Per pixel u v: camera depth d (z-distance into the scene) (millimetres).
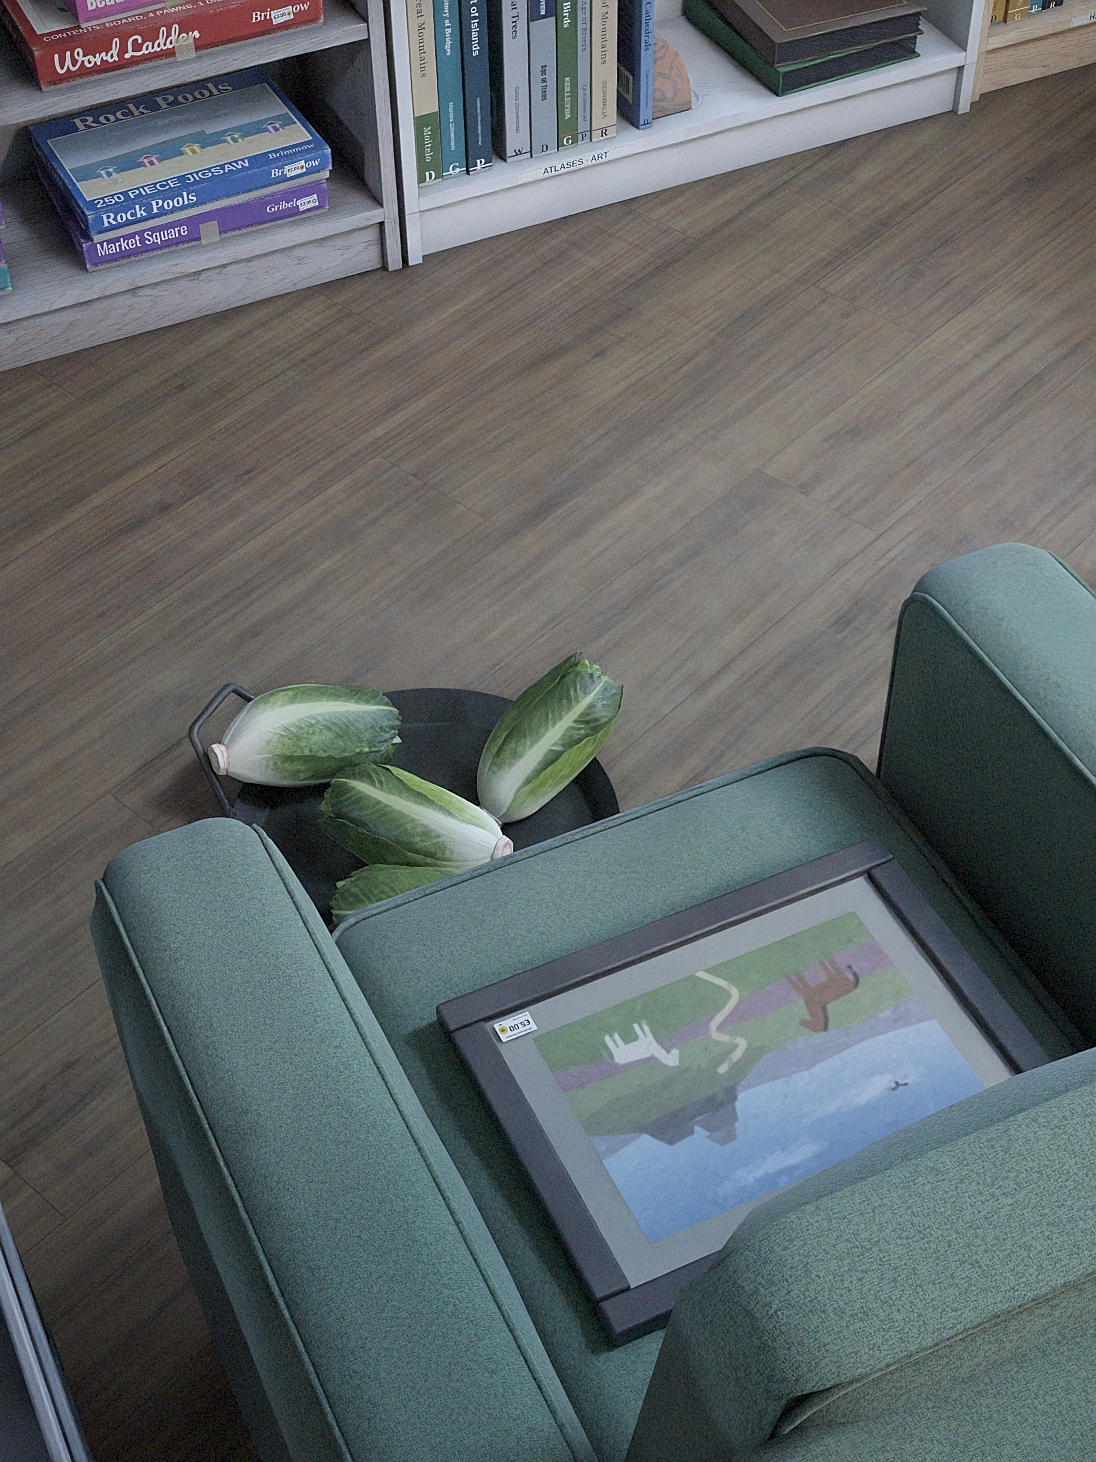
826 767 1674
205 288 2795
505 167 2879
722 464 2594
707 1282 913
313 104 2959
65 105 2527
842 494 2551
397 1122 1248
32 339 2732
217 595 2442
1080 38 3203
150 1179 1908
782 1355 885
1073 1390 904
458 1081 1466
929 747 1603
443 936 1551
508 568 2468
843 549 2483
